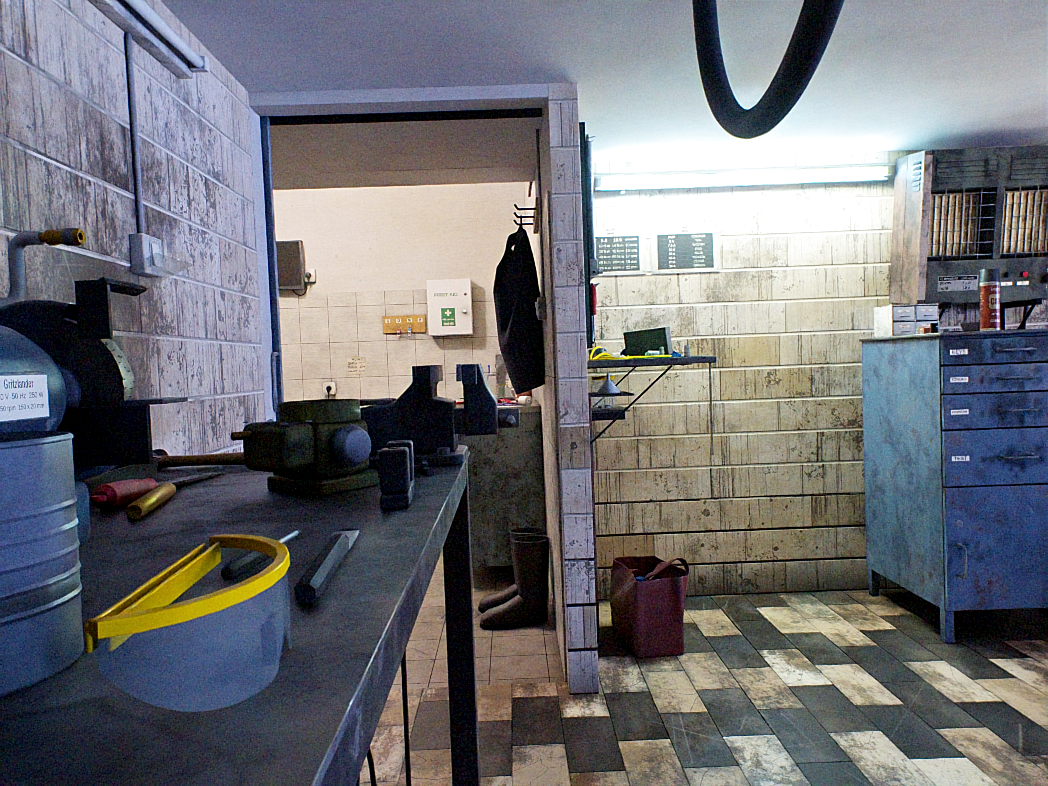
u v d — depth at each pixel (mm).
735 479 3314
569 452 2363
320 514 778
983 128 3002
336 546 569
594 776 1921
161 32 1599
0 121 1166
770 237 3276
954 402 2651
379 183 3473
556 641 2853
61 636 383
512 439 3554
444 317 5196
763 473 3315
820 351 3299
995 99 2658
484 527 3567
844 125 2877
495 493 3562
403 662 1416
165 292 1693
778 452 3312
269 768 282
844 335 3298
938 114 2796
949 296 3072
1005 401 2654
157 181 1677
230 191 2120
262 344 2338
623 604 2722
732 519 3320
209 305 1937
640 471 3306
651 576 2719
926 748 2005
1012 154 2989
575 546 2374
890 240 3285
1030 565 2677
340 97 2311
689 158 3254
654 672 2540
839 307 3293
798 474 3317
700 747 2045
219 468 1198
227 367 2043
